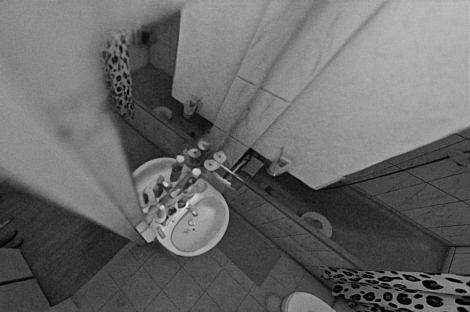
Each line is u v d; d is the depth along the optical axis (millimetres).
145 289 1680
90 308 1623
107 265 1777
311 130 668
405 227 1339
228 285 1678
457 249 1218
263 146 871
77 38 129
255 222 1837
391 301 1105
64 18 116
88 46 138
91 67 151
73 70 143
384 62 445
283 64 584
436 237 1285
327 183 758
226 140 1004
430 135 467
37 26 109
